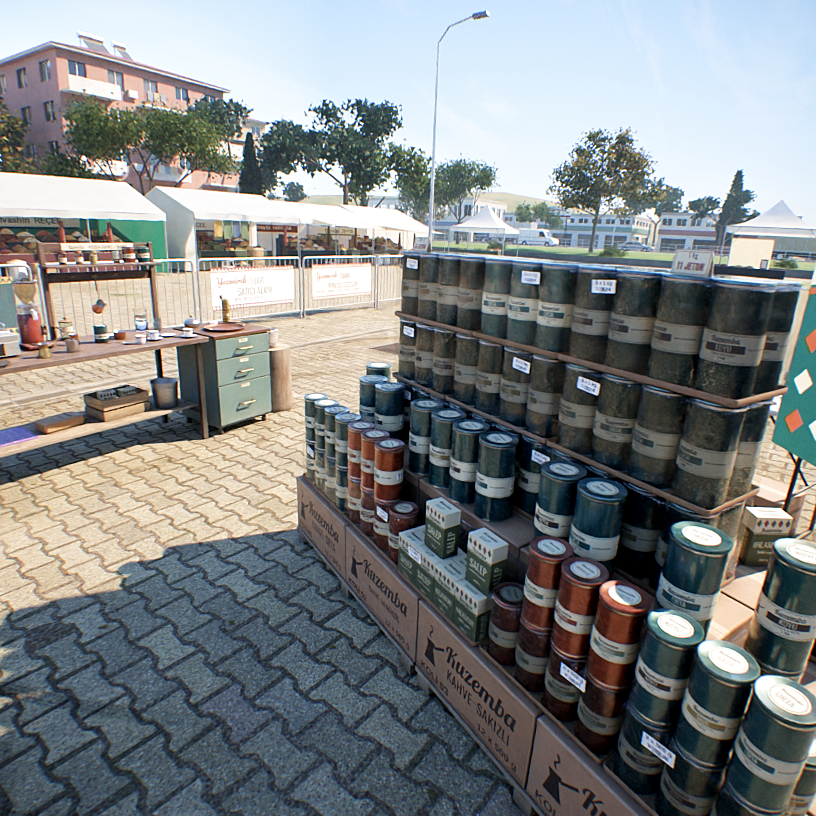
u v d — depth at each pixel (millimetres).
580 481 1456
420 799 1494
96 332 3484
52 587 2310
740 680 949
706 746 1005
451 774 1571
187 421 4373
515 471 1777
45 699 1749
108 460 3606
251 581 2428
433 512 1758
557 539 1401
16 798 1424
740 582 1489
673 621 1102
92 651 1972
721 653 1014
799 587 1115
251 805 1454
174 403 3967
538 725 1368
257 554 2636
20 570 2414
